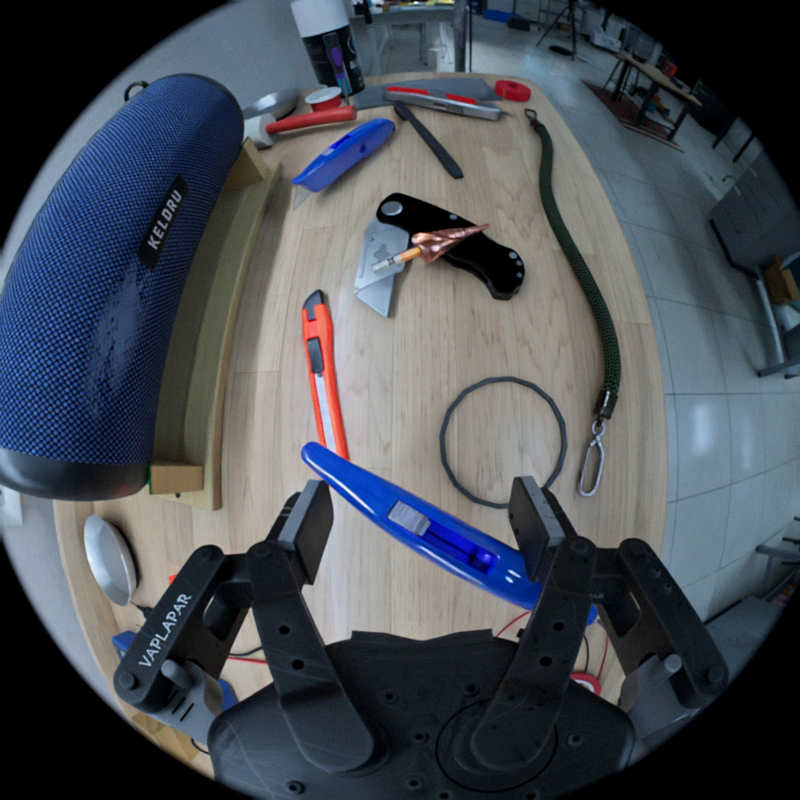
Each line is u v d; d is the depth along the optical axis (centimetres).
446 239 18.9
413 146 24.9
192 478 17.8
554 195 22.4
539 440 18.8
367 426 19.9
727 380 94.9
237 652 17.1
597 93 144.7
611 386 17.7
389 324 21.1
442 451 19.0
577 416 18.9
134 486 11.9
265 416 20.7
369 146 23.3
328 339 20.6
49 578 11.4
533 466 18.6
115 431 10.3
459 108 24.5
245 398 21.1
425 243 18.6
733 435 89.6
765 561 68.9
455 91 27.1
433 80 28.4
